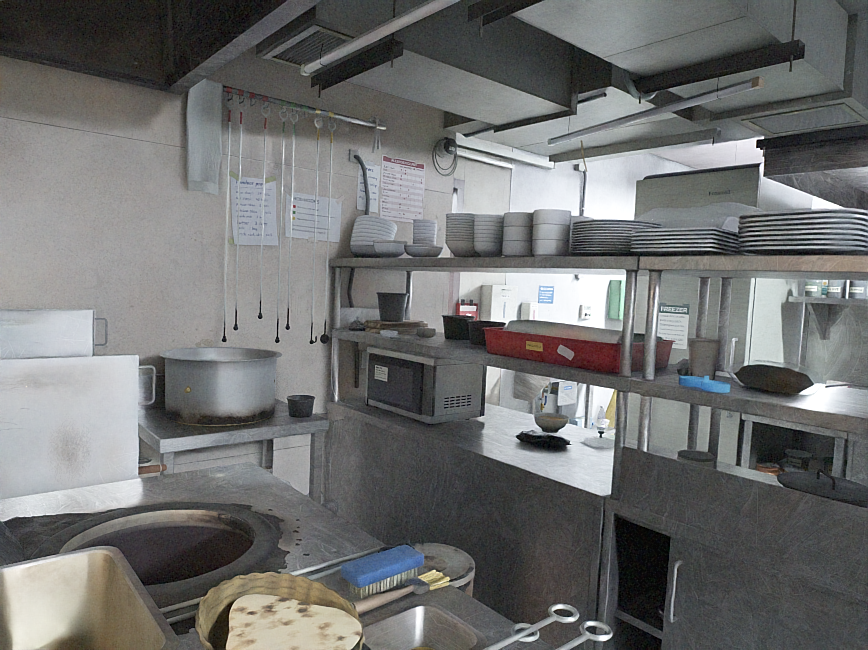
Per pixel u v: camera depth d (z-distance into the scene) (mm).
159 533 1399
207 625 873
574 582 1861
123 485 1536
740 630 1508
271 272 2782
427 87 2474
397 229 3221
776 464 3219
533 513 1987
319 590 958
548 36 2551
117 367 1570
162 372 2507
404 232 3252
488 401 4946
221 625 912
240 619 869
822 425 1322
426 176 3317
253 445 2796
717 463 2178
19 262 2153
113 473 1585
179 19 2219
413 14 1635
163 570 1459
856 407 1389
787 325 3576
